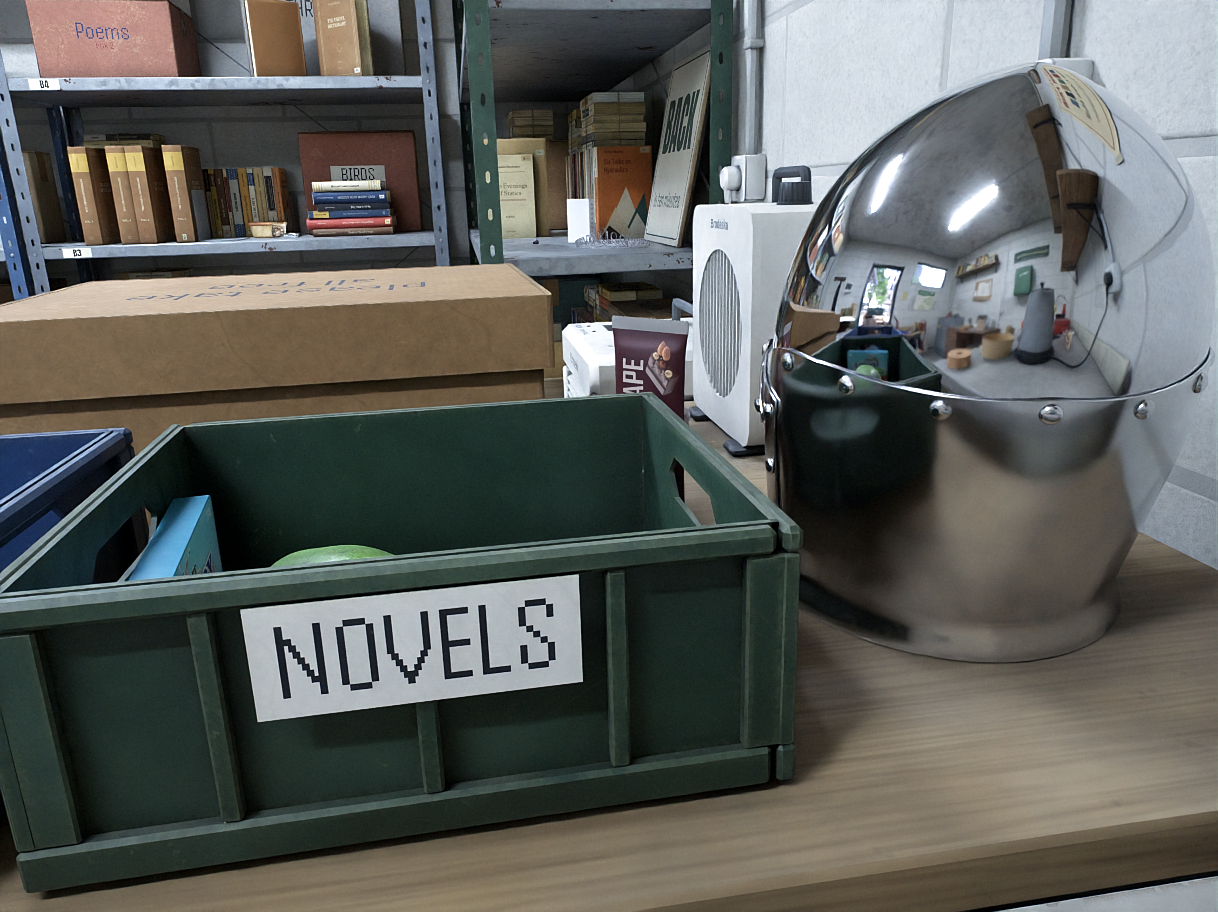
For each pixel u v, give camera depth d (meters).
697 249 0.936
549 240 2.018
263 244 2.422
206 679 0.313
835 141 1.135
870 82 1.031
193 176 2.447
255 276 0.873
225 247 2.408
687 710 0.362
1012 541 0.425
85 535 0.372
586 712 0.353
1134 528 0.452
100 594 0.299
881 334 0.407
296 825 0.334
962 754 0.393
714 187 1.521
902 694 0.440
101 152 2.422
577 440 0.564
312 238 2.461
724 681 0.361
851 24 1.068
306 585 0.309
